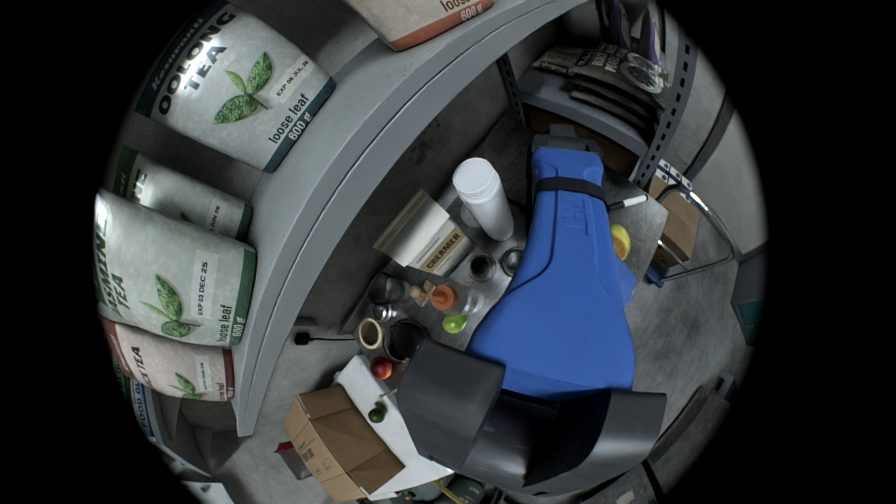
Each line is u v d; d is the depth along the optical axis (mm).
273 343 123
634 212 344
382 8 75
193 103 61
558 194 103
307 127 170
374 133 92
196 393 104
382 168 109
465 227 558
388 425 513
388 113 89
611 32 197
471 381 52
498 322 66
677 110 105
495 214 335
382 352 587
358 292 598
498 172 547
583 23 239
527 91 416
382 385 586
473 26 72
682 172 609
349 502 530
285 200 137
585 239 77
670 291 692
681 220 456
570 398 60
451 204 595
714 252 457
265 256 135
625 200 349
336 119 132
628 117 253
